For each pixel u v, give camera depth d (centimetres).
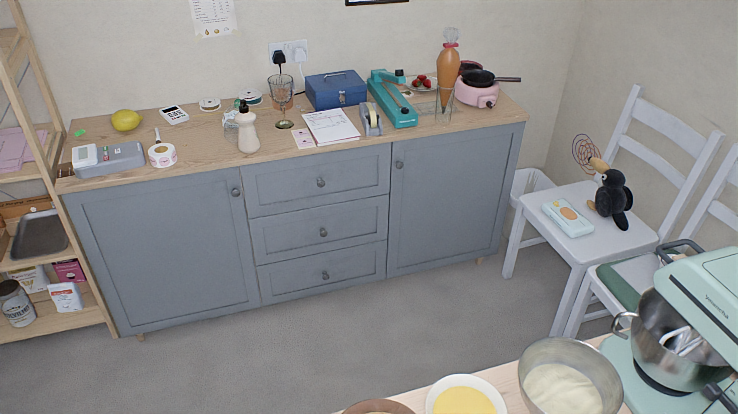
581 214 200.7
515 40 229.3
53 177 166.9
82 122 186.9
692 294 93.2
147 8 176.8
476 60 229.2
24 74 174.3
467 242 228.6
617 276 176.4
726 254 94.3
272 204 184.1
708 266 91.8
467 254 232.6
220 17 185.8
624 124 206.9
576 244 192.0
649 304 112.7
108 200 164.3
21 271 205.4
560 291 235.1
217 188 174.0
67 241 184.9
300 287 213.2
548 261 250.1
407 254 221.3
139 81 190.1
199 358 204.5
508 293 233.8
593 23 226.2
